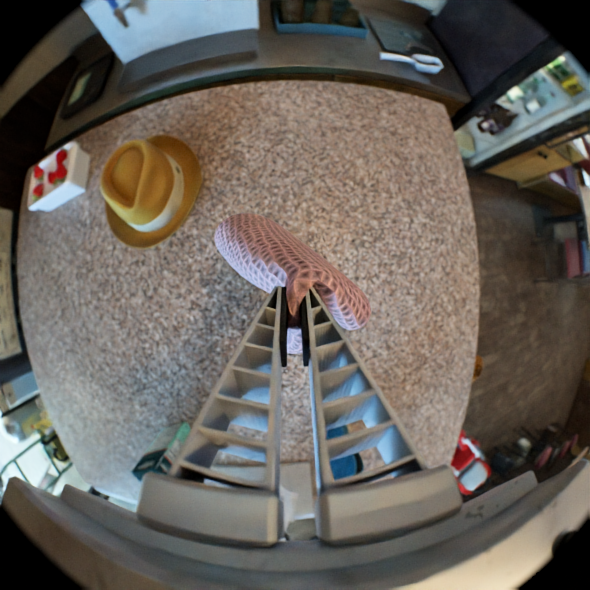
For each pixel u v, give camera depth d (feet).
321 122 1.437
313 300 0.304
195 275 1.467
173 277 1.455
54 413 1.423
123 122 1.278
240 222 0.547
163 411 1.526
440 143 1.520
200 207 1.429
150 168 1.039
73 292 1.376
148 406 1.513
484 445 5.405
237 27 1.176
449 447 1.802
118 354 1.459
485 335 4.908
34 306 1.325
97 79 1.157
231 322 1.513
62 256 1.335
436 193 1.553
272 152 1.434
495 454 5.515
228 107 1.366
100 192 1.330
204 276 1.473
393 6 1.207
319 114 1.429
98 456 1.508
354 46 1.402
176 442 1.293
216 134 1.384
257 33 1.311
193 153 1.346
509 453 5.749
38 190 0.968
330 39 1.377
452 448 1.809
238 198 1.446
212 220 1.445
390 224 1.543
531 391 5.456
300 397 1.598
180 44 1.169
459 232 1.596
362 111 1.449
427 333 1.640
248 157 1.424
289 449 1.634
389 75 1.474
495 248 4.730
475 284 1.649
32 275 1.297
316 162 1.465
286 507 1.437
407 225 1.554
